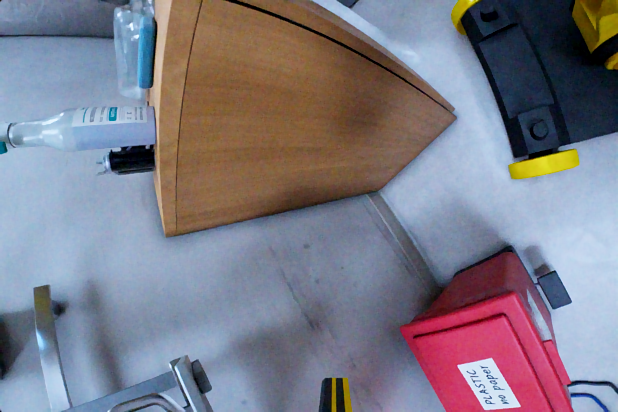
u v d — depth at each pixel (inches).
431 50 27.53
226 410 12.51
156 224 18.15
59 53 21.29
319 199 28.71
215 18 6.36
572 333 17.71
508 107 17.31
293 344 18.13
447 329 16.59
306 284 22.50
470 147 26.92
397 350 22.59
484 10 14.70
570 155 14.00
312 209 29.33
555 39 12.42
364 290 25.65
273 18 7.38
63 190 14.52
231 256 20.31
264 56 8.81
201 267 18.25
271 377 15.54
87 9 22.71
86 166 16.86
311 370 17.33
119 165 11.56
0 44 15.50
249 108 11.10
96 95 21.56
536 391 10.12
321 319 20.90
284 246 23.94
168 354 13.02
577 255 17.67
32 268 10.38
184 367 6.25
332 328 20.83
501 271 18.65
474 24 16.92
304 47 9.29
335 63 10.99
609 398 12.41
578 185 17.05
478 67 23.34
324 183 24.98
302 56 9.72
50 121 6.78
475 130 25.89
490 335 13.27
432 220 33.34
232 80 9.12
